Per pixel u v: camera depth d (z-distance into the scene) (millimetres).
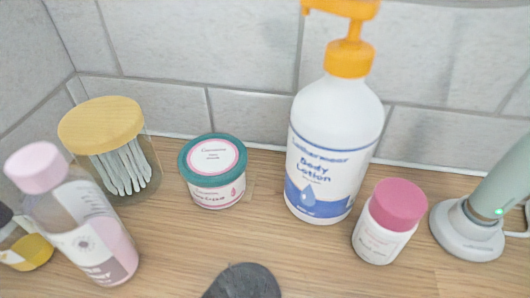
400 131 320
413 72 271
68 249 195
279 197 316
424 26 241
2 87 264
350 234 284
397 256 268
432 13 233
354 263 264
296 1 248
